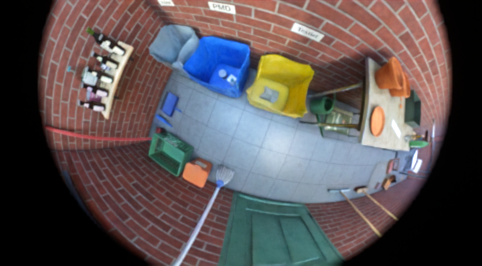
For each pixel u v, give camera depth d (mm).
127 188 329
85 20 212
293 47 679
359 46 404
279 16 500
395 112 312
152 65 978
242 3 502
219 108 1193
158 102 1209
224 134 1122
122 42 576
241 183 970
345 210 521
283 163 1020
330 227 335
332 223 382
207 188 836
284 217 609
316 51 614
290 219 570
